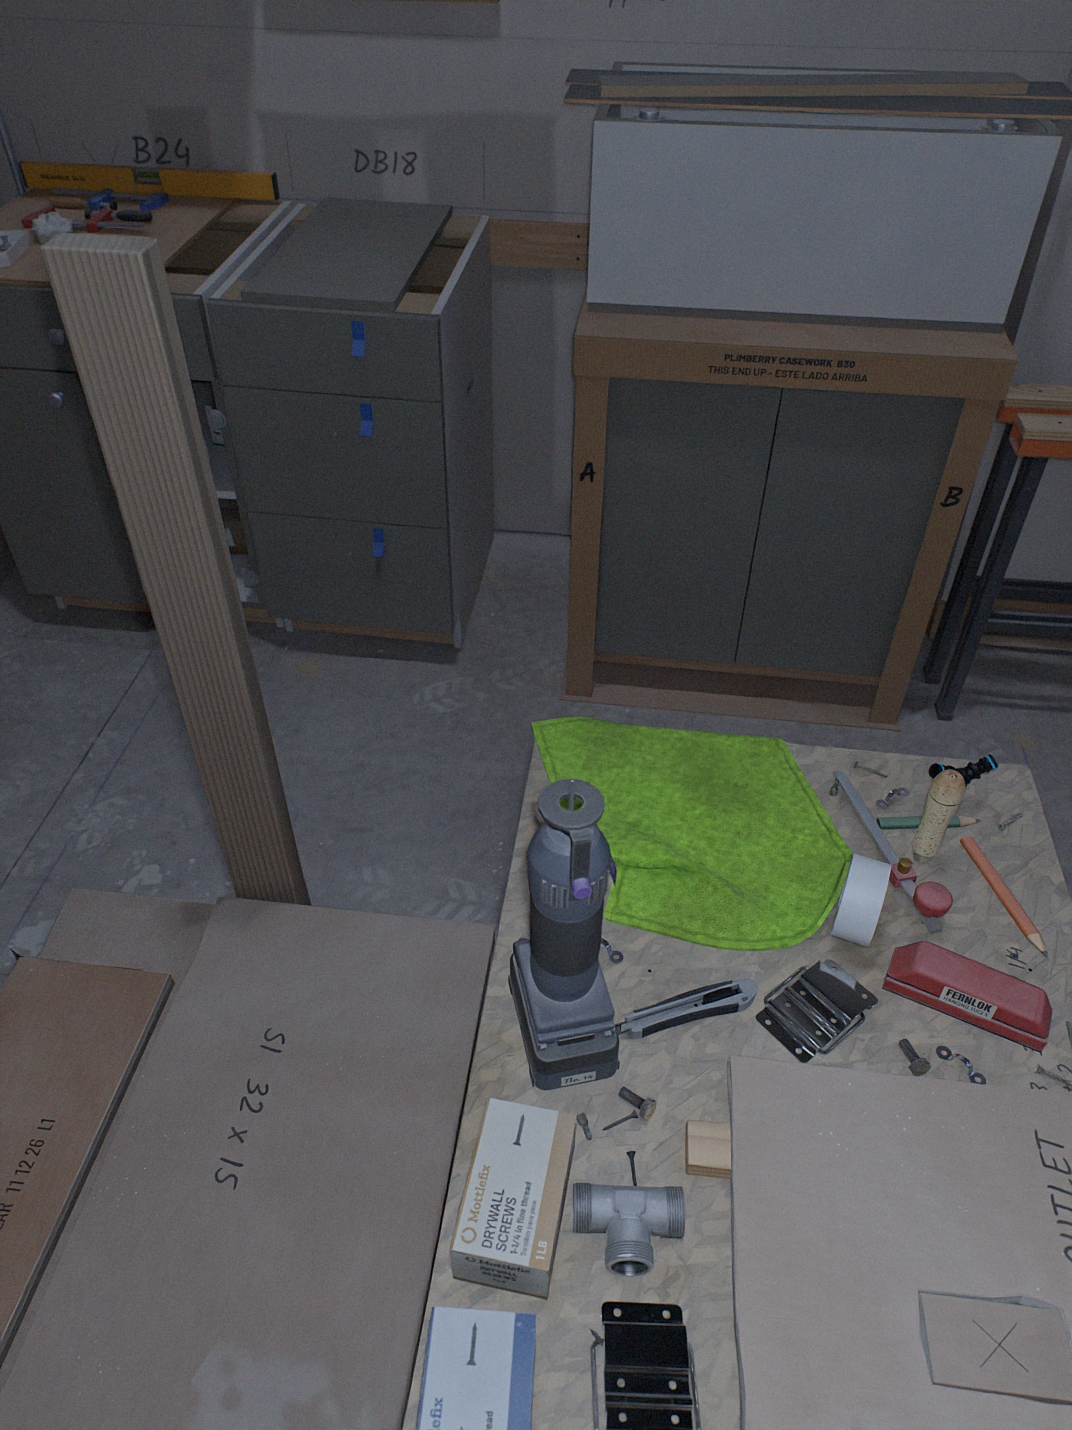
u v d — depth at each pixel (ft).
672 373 6.391
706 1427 2.367
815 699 8.246
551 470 9.510
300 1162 3.821
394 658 8.614
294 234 7.444
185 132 8.010
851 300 6.320
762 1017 3.121
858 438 6.632
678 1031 3.093
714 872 3.506
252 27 7.483
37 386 7.292
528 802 3.768
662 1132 2.866
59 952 4.547
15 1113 3.923
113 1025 4.193
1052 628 7.436
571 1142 2.661
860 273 6.212
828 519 7.040
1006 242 6.001
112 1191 3.744
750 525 7.147
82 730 7.958
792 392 6.488
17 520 8.096
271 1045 4.165
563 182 7.885
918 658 8.648
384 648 8.711
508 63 7.418
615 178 6.041
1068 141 6.711
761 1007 3.154
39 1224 3.630
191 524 3.415
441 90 7.586
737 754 3.934
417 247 7.298
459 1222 2.515
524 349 8.787
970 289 6.193
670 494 7.069
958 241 6.029
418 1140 3.883
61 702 8.192
